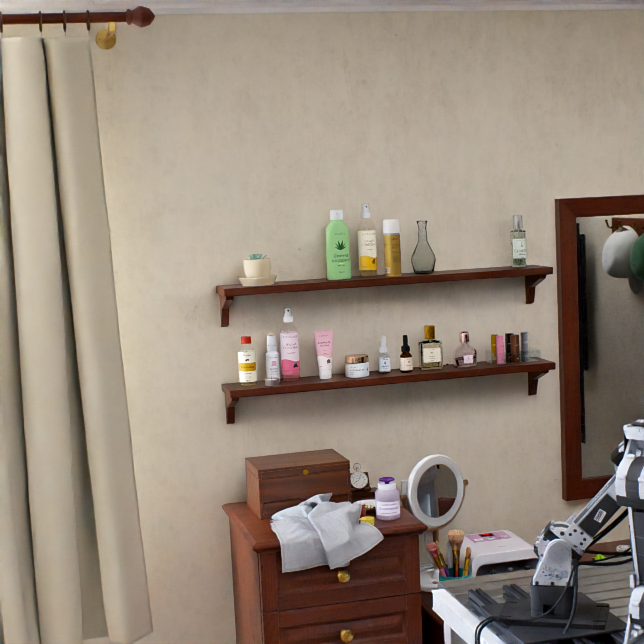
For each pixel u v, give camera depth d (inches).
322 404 132.25
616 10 136.43
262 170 128.21
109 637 121.44
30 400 116.43
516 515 139.22
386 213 132.00
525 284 136.60
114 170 124.43
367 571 118.45
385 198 131.82
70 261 116.25
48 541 117.79
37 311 114.88
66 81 113.91
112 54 123.28
